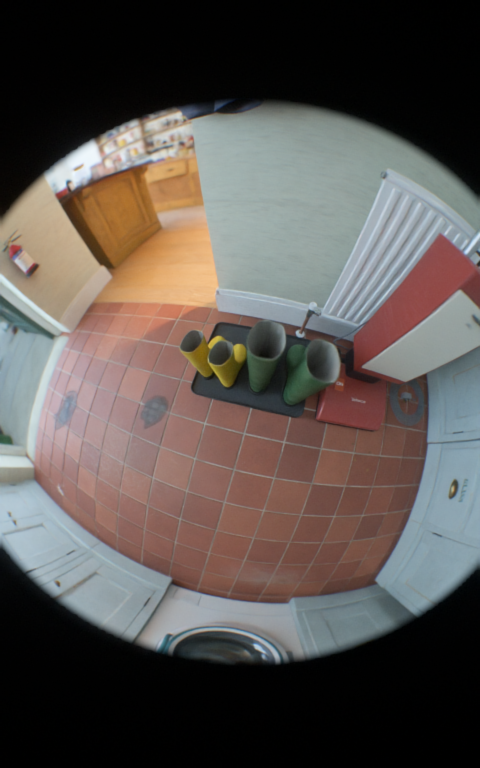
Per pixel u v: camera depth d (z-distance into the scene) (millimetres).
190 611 227
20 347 846
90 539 410
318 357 468
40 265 372
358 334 509
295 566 457
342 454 625
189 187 1185
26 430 602
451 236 118
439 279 156
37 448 579
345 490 576
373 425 600
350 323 599
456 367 505
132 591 225
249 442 647
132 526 509
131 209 785
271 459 627
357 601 240
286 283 586
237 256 507
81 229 559
